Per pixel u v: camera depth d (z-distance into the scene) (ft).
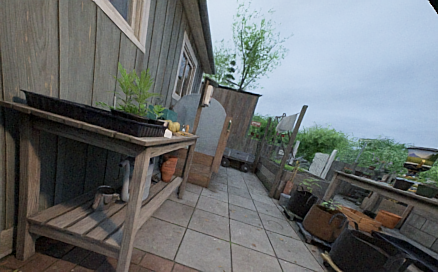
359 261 3.841
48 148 2.902
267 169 12.036
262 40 35.426
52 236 2.666
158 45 5.365
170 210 5.368
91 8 3.004
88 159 3.784
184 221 4.966
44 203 3.132
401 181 4.744
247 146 15.720
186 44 7.610
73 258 3.007
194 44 8.762
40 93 2.579
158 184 5.114
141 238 3.847
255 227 5.678
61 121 2.015
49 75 2.630
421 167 5.112
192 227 4.763
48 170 3.013
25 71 2.361
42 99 2.175
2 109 2.246
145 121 2.094
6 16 2.065
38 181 2.609
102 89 3.646
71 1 2.690
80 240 2.602
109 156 4.477
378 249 4.087
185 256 3.656
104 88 3.692
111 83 3.850
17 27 2.195
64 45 2.702
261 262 4.087
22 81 2.357
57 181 3.208
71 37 2.796
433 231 8.104
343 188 15.105
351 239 4.029
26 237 2.718
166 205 5.613
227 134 7.504
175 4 5.768
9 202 2.595
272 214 7.149
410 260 3.502
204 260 3.683
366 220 5.642
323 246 5.619
